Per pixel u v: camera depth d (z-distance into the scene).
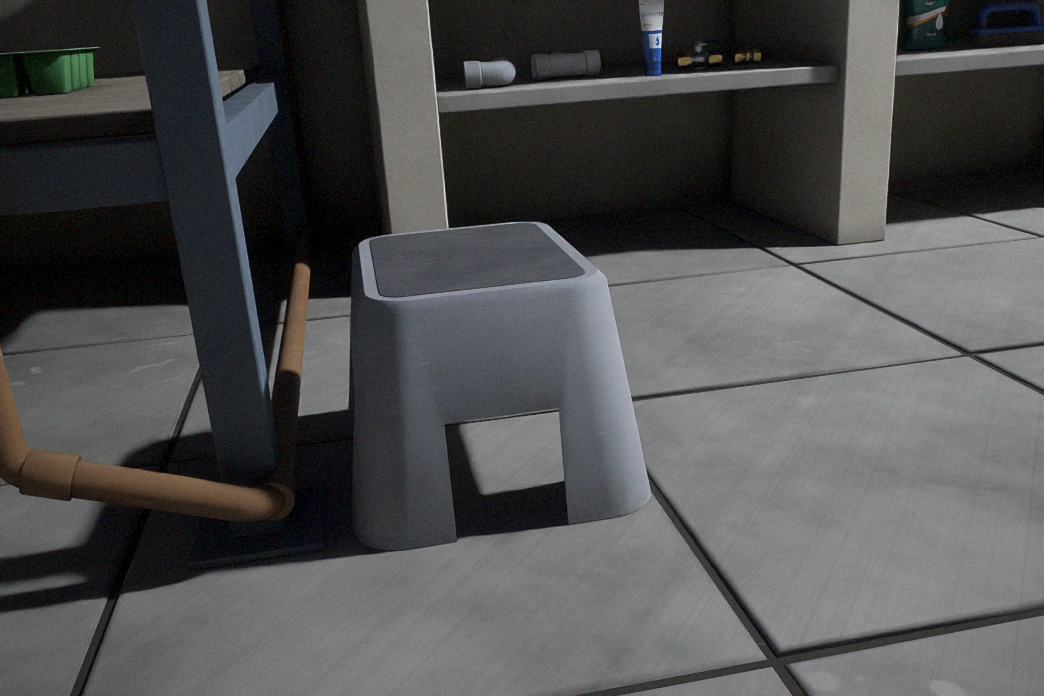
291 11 1.965
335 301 1.649
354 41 2.006
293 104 1.980
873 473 0.937
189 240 0.787
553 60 1.783
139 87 1.170
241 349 0.823
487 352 0.835
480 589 0.788
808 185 1.880
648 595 0.766
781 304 1.476
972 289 1.489
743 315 1.435
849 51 1.684
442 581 0.802
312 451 1.066
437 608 0.766
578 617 0.743
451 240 1.032
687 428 1.064
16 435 0.767
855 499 0.890
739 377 1.198
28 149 0.750
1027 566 0.770
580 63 1.793
